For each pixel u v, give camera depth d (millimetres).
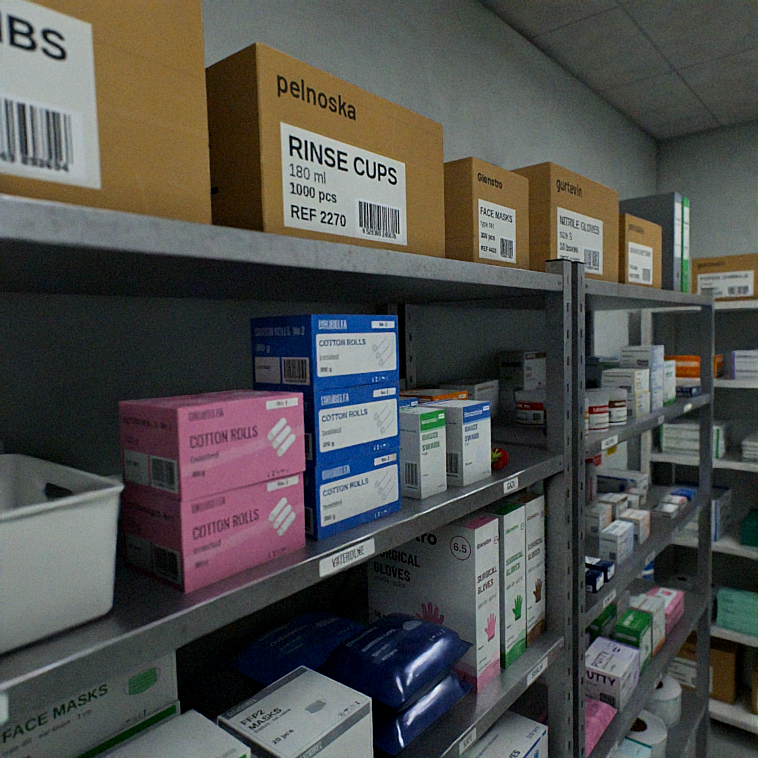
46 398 861
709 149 2921
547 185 1210
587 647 1678
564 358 1100
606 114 2520
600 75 2248
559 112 2164
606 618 1711
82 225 438
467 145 1700
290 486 640
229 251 536
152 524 572
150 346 981
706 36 1968
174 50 562
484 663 977
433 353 1599
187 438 540
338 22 1293
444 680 895
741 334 2891
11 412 827
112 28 517
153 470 566
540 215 1225
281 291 910
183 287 796
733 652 2698
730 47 2050
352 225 767
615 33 1931
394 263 716
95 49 507
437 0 1570
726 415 2957
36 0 471
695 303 1856
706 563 2097
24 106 467
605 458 2620
